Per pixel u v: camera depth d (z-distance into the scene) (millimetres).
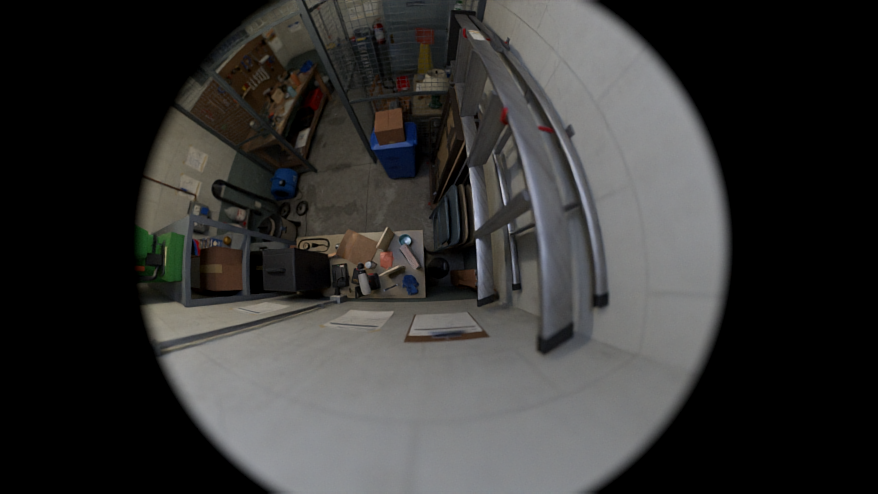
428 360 354
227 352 210
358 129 1652
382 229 2259
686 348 79
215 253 584
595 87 210
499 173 773
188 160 670
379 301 1165
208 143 859
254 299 826
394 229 2260
